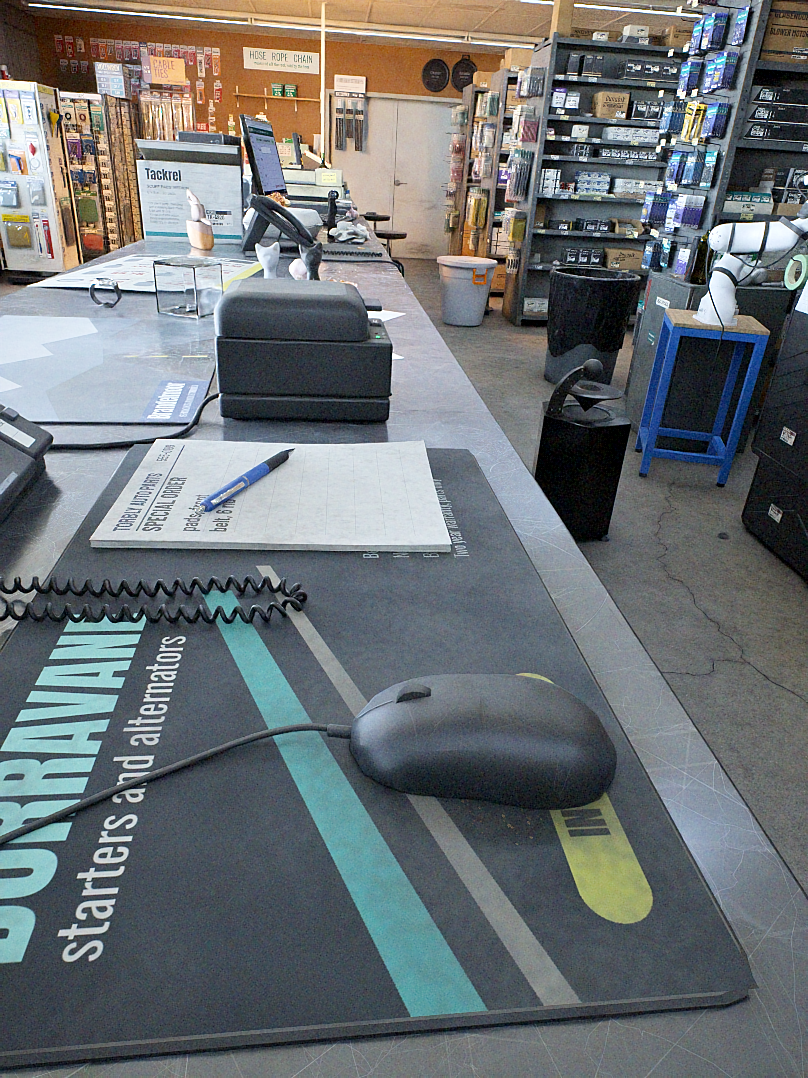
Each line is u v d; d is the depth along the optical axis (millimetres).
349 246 2229
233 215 2083
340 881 257
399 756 288
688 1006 226
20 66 8628
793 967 242
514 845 275
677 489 3265
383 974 228
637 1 6146
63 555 450
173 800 285
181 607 388
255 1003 218
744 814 300
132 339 976
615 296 4410
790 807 1618
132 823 274
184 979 223
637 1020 224
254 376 685
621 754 322
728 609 2361
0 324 1010
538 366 5217
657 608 2342
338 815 283
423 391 840
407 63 9589
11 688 338
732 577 2557
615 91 5991
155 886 251
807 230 2776
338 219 3031
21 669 350
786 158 3813
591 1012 223
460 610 419
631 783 307
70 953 229
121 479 558
